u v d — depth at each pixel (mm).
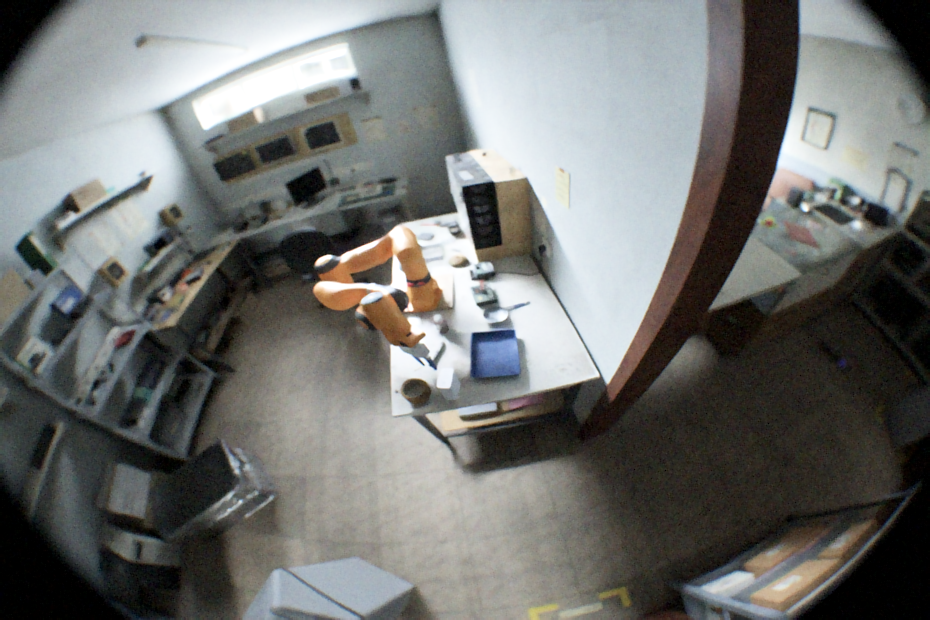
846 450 709
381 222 3126
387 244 1249
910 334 856
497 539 1025
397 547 1026
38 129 546
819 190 1771
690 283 481
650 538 856
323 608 416
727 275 487
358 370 2025
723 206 355
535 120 967
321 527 1116
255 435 1628
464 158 1695
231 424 1703
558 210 1062
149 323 1486
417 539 1061
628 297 725
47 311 865
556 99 747
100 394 960
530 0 569
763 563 409
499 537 1033
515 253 1618
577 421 1433
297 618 333
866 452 606
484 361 1115
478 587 815
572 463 1298
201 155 2475
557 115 787
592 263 902
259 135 2513
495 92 1299
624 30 356
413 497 1263
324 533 1086
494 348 1158
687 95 320
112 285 1440
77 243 1165
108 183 1437
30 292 639
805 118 1572
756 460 973
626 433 1363
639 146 496
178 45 811
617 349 848
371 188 2717
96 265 1339
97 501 639
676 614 417
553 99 765
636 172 540
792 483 763
